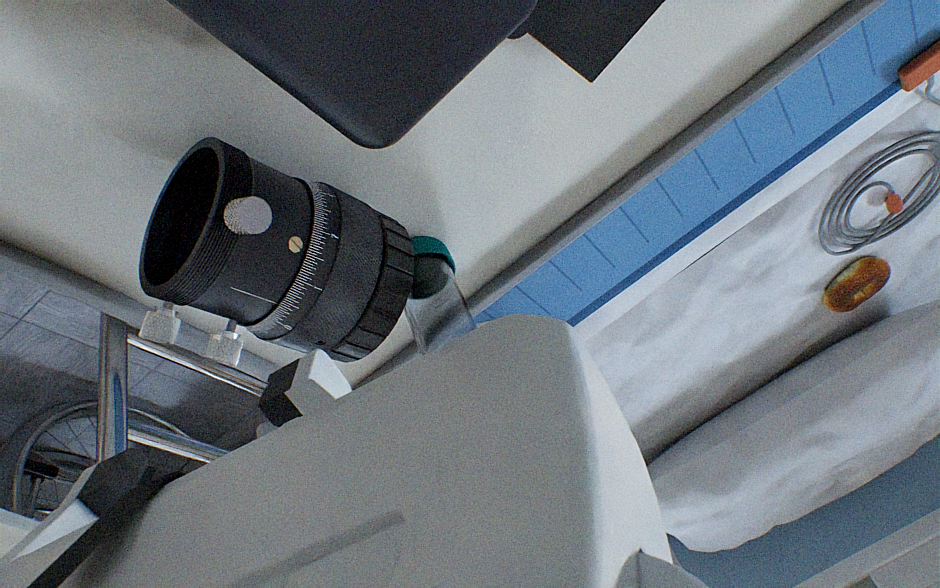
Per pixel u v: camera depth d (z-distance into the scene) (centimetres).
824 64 72.3
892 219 96.6
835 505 141.3
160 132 26.7
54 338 149.2
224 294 24.9
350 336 28.1
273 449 12.4
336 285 26.3
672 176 77.0
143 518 12.8
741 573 146.1
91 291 29.9
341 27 19.4
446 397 10.9
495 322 12.1
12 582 13.4
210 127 27.2
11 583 13.4
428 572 8.1
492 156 32.6
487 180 33.5
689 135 34.8
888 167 88.7
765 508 120.7
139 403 171.2
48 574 11.7
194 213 28.2
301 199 26.1
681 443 120.3
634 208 78.7
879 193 92.1
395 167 31.3
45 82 24.2
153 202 28.7
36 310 142.8
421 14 19.9
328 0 18.8
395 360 40.1
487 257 37.2
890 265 106.2
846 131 81.3
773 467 113.1
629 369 103.8
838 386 109.5
